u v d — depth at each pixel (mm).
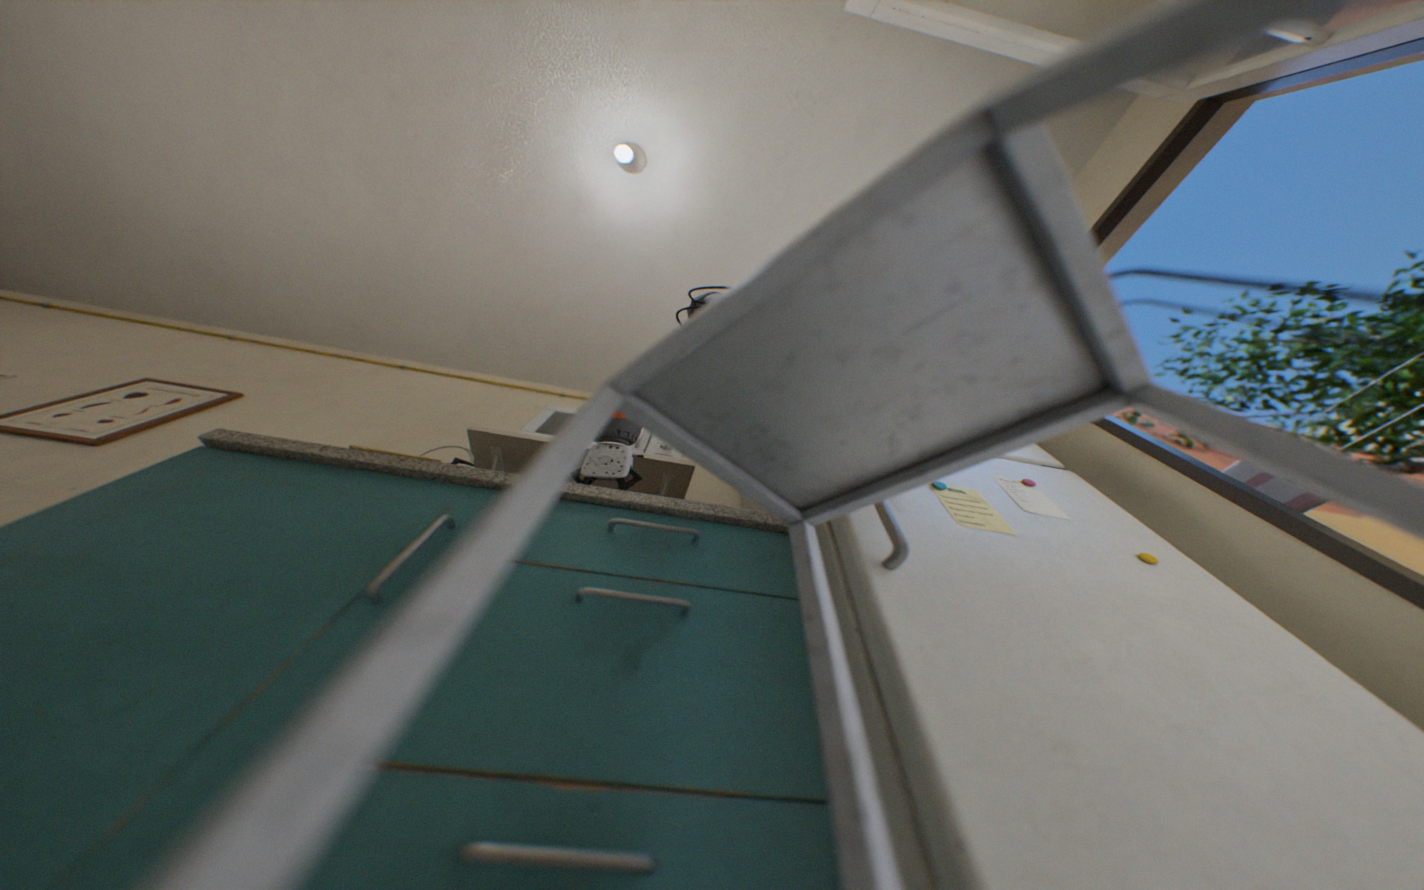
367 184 1608
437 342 2088
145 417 1379
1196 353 3705
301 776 122
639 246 1723
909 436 469
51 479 1114
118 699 360
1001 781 356
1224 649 560
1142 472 1011
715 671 491
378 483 656
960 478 869
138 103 1463
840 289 356
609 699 441
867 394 432
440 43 1320
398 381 1958
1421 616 601
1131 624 568
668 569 616
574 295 1883
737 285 352
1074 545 721
